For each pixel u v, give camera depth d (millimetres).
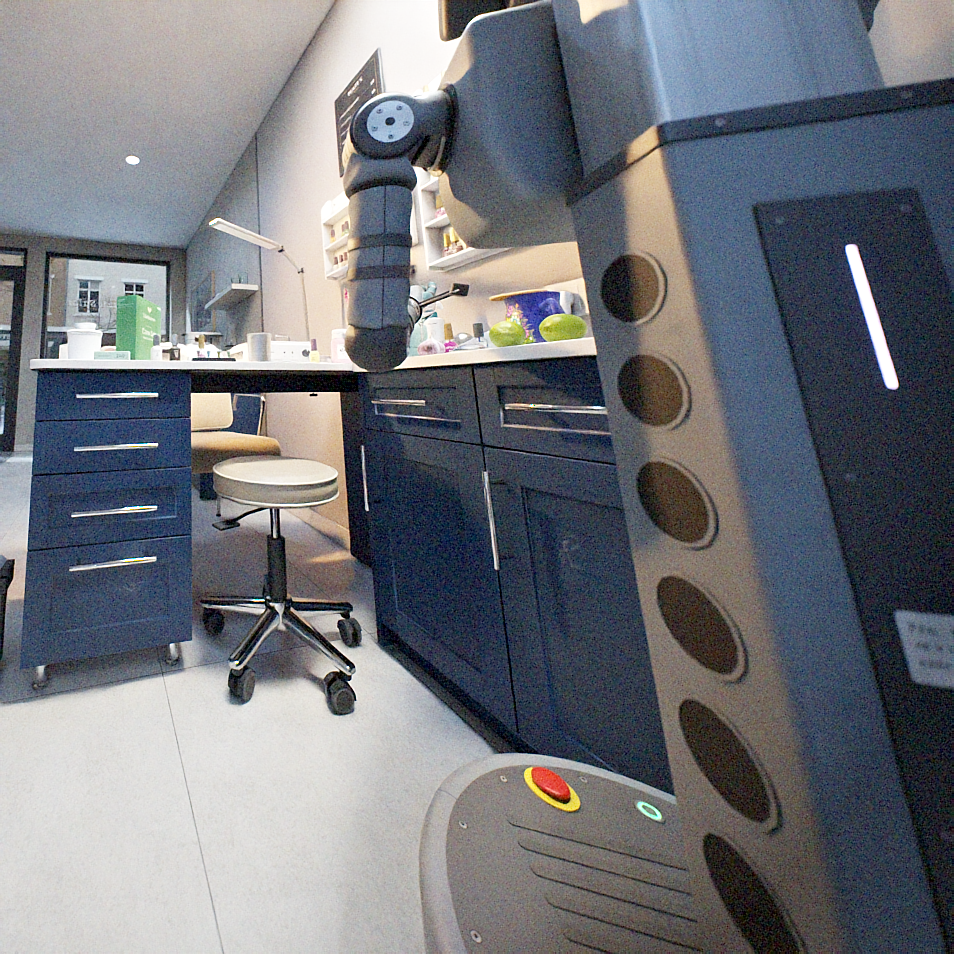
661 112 261
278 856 551
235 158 3088
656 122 263
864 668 190
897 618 188
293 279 2154
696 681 243
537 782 434
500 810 413
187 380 1010
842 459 201
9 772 674
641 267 266
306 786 648
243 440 1564
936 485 191
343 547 1623
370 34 1580
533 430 654
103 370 959
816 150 225
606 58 300
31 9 1872
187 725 766
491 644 711
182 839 572
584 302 829
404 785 648
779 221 223
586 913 331
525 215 390
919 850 177
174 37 2025
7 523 1938
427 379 870
